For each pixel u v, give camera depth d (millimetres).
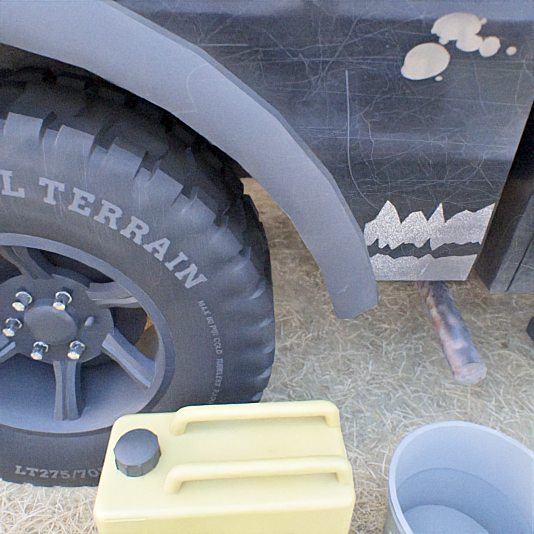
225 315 778
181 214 681
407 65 555
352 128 601
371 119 595
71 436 968
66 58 509
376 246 710
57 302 838
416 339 1476
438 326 1019
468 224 693
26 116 613
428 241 709
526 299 1652
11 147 614
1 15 482
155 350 980
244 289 761
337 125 598
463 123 603
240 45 539
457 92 580
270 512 617
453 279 763
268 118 567
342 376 1330
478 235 705
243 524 627
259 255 833
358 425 1196
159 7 513
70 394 960
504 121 604
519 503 861
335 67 557
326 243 651
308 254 1843
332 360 1395
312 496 626
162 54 519
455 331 980
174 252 706
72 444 973
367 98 580
